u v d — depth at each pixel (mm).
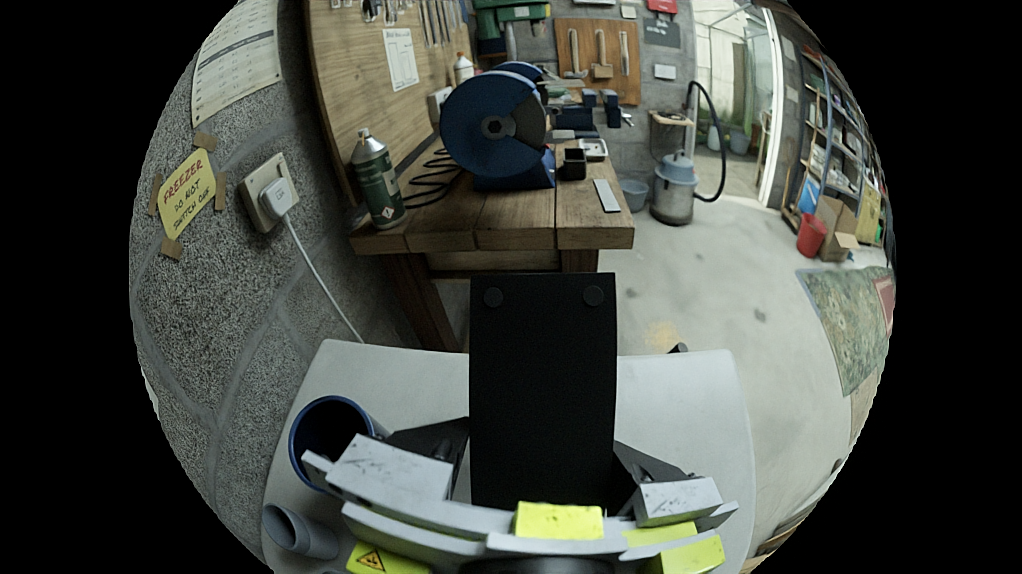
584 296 154
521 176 561
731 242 1732
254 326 323
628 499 105
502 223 495
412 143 706
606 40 1476
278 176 337
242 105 250
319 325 473
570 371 147
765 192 1984
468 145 449
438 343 786
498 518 82
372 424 190
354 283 588
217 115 206
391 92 577
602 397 142
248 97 257
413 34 620
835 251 1330
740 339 1193
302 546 115
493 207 538
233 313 284
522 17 1069
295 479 222
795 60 1017
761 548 312
